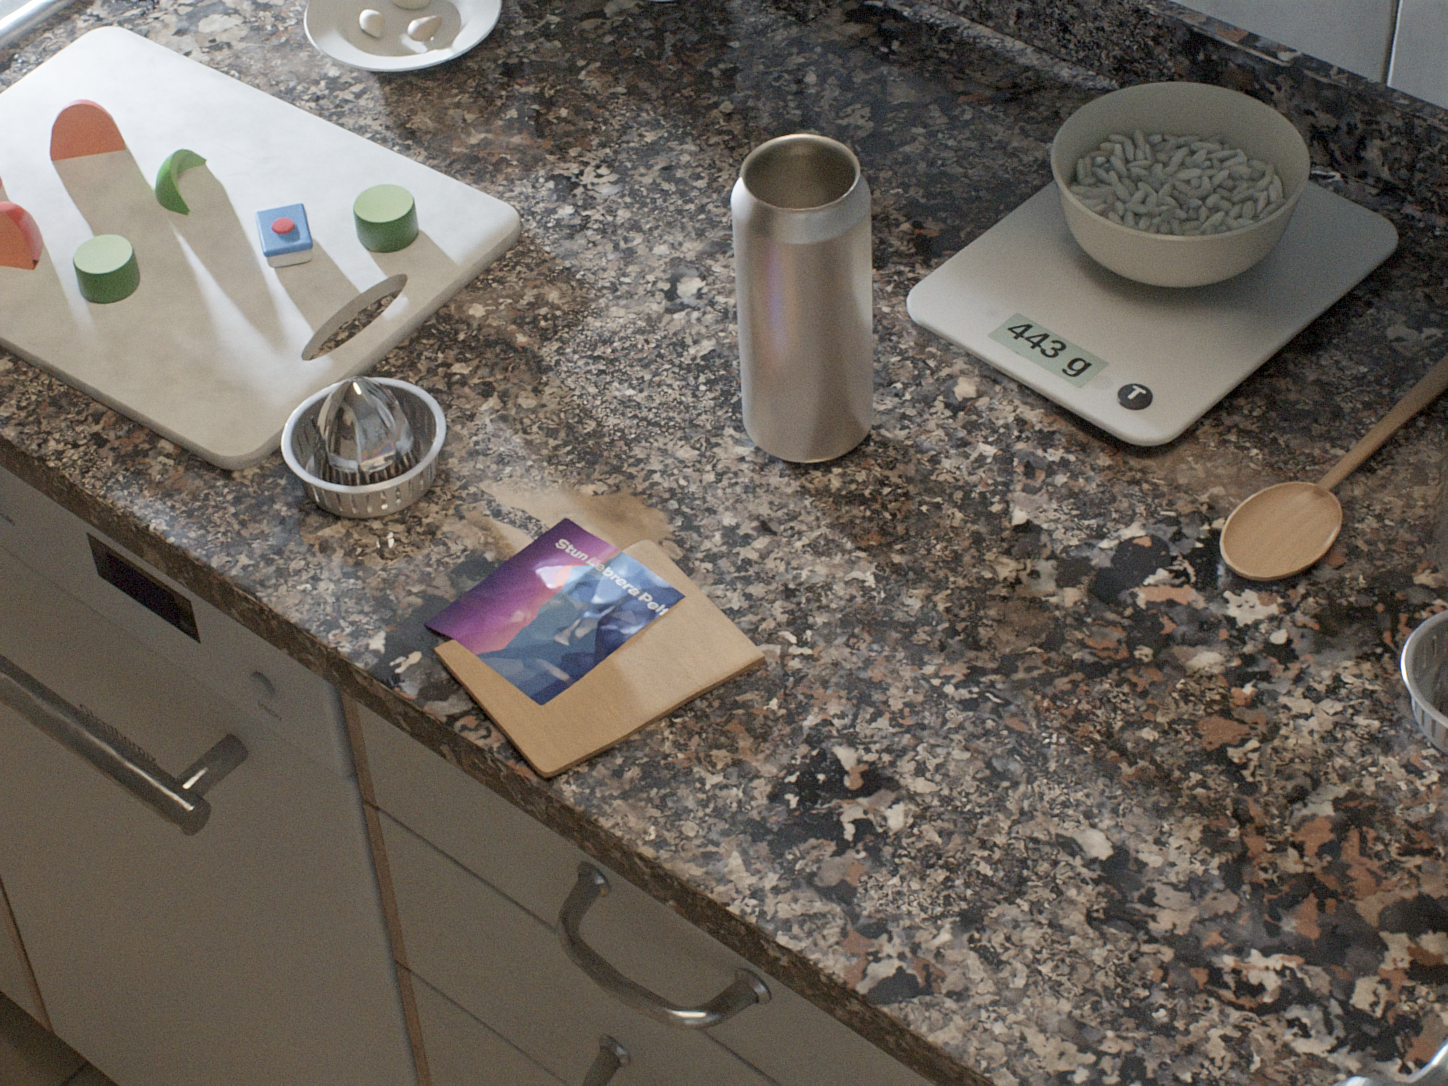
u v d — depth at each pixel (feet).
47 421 5.044
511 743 4.433
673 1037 4.795
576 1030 5.052
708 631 4.548
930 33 5.646
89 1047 7.121
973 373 4.943
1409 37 5.006
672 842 4.272
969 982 4.055
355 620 4.644
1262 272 4.980
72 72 5.720
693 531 4.726
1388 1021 3.959
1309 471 4.713
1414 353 4.892
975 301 4.986
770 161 4.612
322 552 4.760
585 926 4.785
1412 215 5.145
